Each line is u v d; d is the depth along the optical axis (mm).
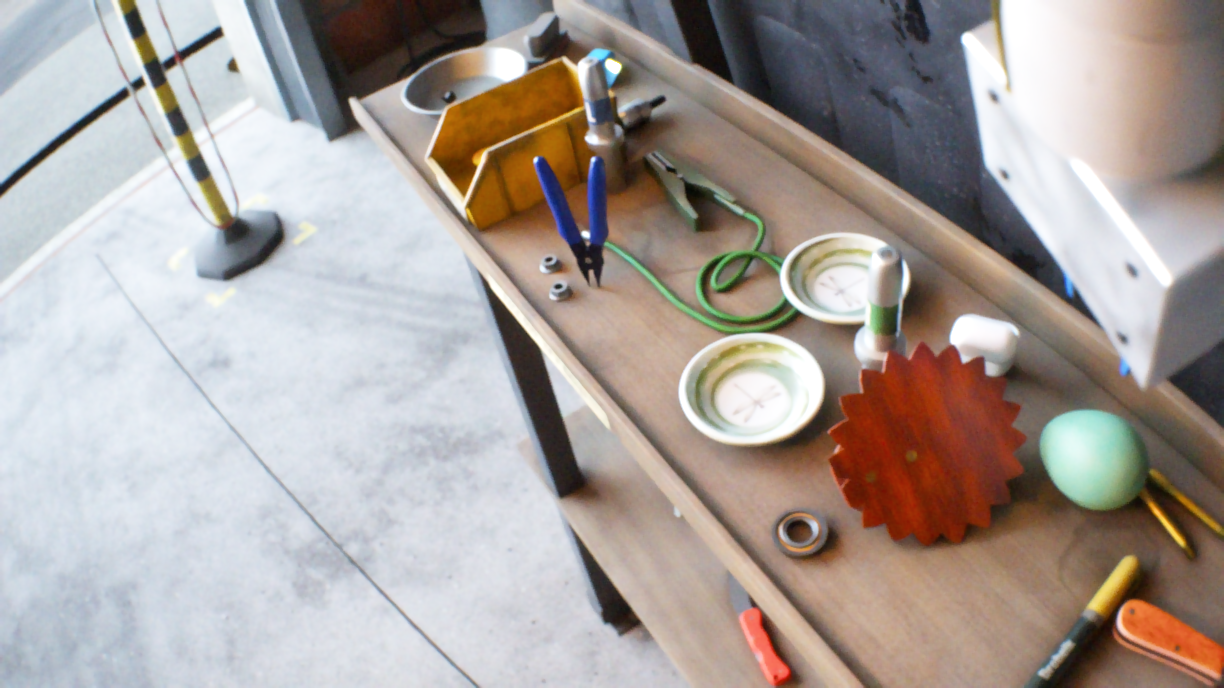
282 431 1855
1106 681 419
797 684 932
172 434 1903
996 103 275
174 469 1825
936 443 507
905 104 689
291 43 2443
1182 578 448
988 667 446
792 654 959
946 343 615
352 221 2362
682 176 775
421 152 907
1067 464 481
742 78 933
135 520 1736
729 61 932
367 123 967
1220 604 426
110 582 1624
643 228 758
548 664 1394
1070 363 582
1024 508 511
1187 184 213
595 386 630
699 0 830
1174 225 210
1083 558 478
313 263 2260
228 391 1972
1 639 1524
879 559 508
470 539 1591
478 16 3174
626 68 960
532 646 1422
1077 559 478
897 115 711
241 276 2281
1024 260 686
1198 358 540
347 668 1434
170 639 1512
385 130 955
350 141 2676
